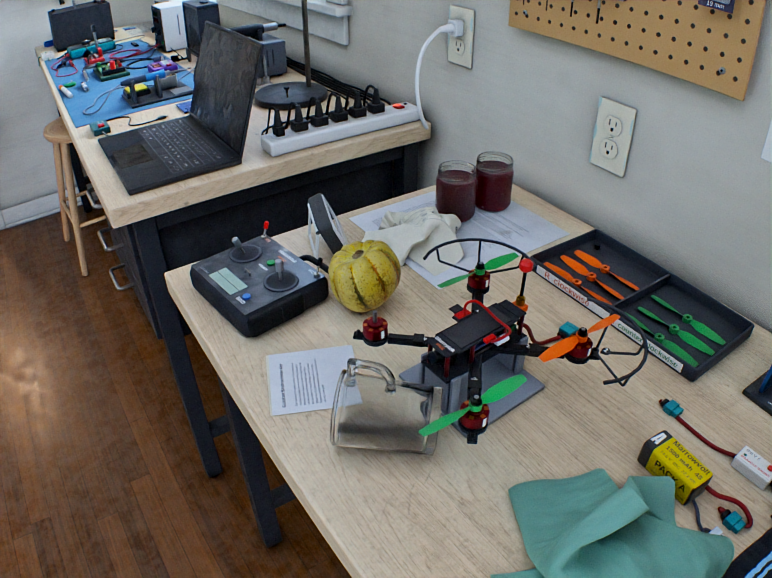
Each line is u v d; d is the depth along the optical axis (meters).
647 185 0.876
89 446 1.531
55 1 2.208
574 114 0.952
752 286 0.771
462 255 0.899
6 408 1.629
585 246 0.926
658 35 0.745
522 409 0.654
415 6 1.196
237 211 1.184
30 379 1.736
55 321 1.978
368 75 1.439
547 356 0.602
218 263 0.825
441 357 0.613
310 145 1.155
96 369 1.784
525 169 1.096
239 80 1.082
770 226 0.719
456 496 0.562
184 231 1.137
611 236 0.973
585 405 0.656
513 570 0.494
